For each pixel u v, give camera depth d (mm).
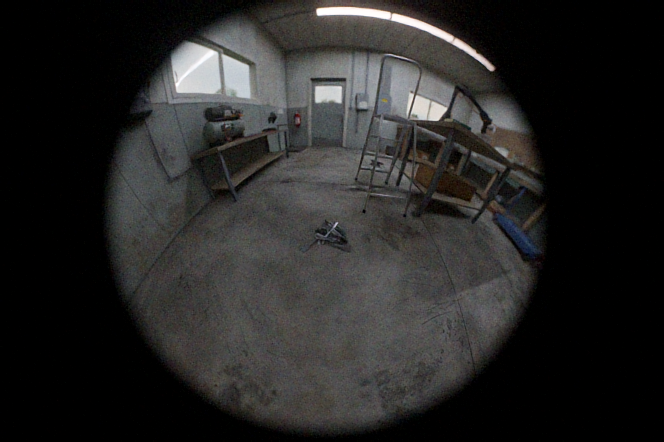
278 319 403
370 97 2147
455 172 2281
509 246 506
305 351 303
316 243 751
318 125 2947
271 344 308
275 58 1240
